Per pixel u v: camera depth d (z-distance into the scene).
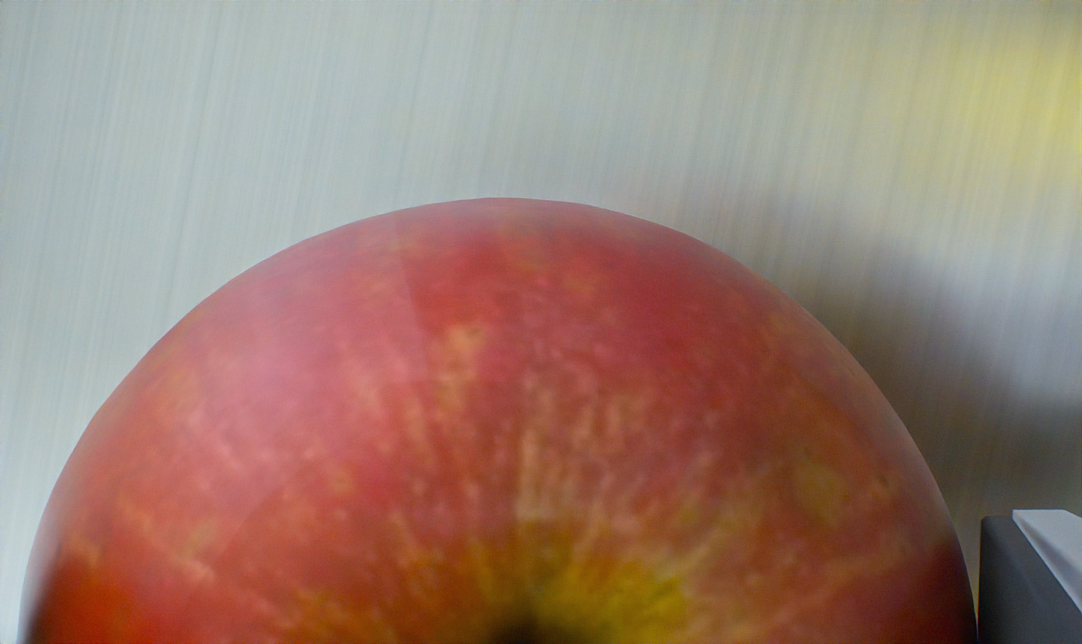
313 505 0.138
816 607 0.142
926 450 0.191
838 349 0.156
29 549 0.210
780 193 0.192
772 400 0.146
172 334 0.155
